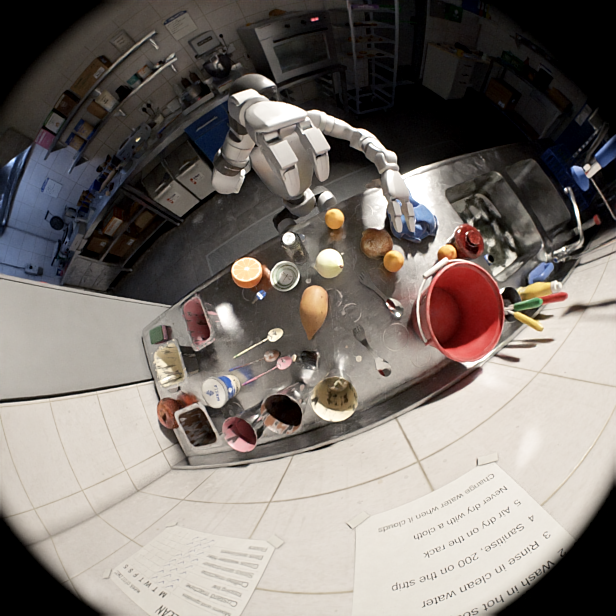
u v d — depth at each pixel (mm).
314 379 585
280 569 117
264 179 583
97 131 730
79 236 1184
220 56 739
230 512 270
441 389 403
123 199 1670
